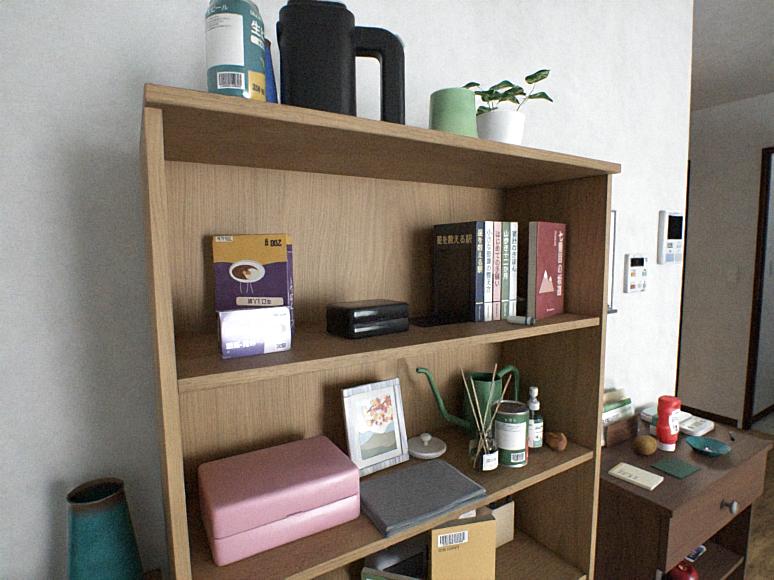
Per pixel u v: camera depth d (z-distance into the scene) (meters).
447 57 0.957
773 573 1.693
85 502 0.614
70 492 0.589
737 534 1.327
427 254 0.945
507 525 1.015
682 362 3.430
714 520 1.094
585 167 0.760
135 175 0.664
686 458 1.174
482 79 1.015
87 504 0.564
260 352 0.570
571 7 1.161
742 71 2.497
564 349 0.933
